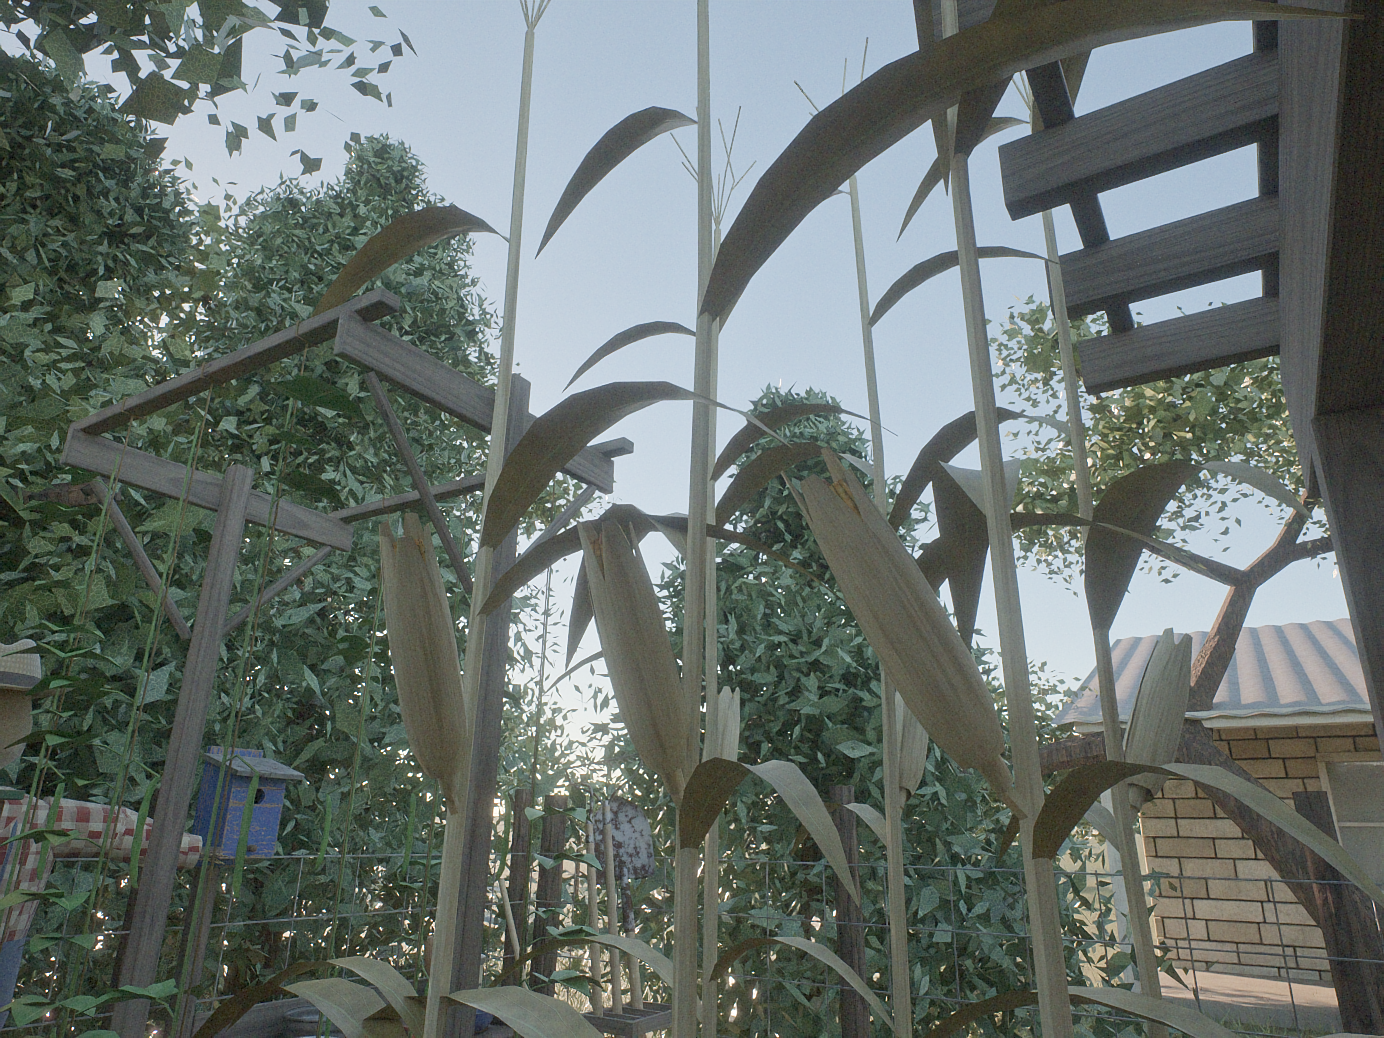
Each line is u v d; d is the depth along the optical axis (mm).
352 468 4418
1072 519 898
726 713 1388
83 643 2589
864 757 4267
